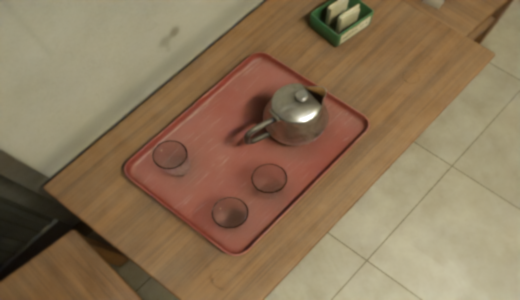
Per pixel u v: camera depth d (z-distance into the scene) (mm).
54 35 748
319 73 1046
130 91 1021
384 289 1320
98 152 982
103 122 1026
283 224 927
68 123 935
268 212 931
